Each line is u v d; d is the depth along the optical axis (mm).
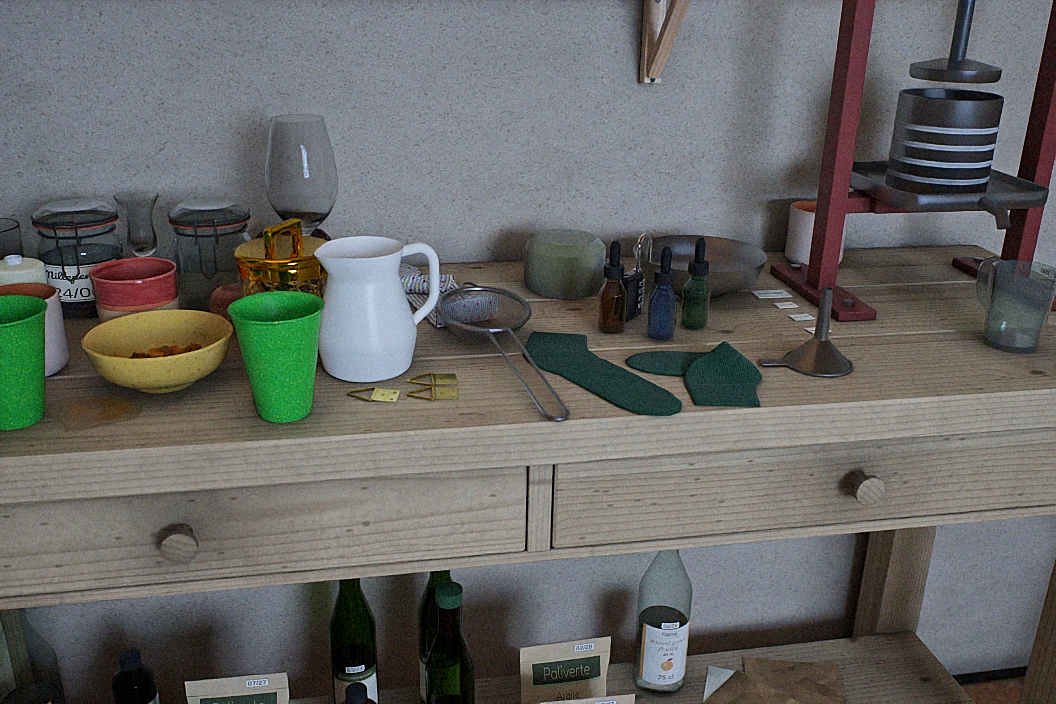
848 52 1149
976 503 1082
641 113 1362
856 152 1442
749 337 1129
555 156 1362
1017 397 1000
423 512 959
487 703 1483
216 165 1284
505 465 921
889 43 1389
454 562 992
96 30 1199
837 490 1041
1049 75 1216
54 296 976
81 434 875
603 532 1007
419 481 946
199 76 1240
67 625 1494
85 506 893
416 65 1284
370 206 1342
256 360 871
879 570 1636
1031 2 1405
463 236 1381
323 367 1025
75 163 1252
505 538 988
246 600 1536
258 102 1265
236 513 923
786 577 1714
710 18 1331
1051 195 1527
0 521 884
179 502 909
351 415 921
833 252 1239
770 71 1373
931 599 1795
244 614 1544
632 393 970
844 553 1718
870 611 1672
